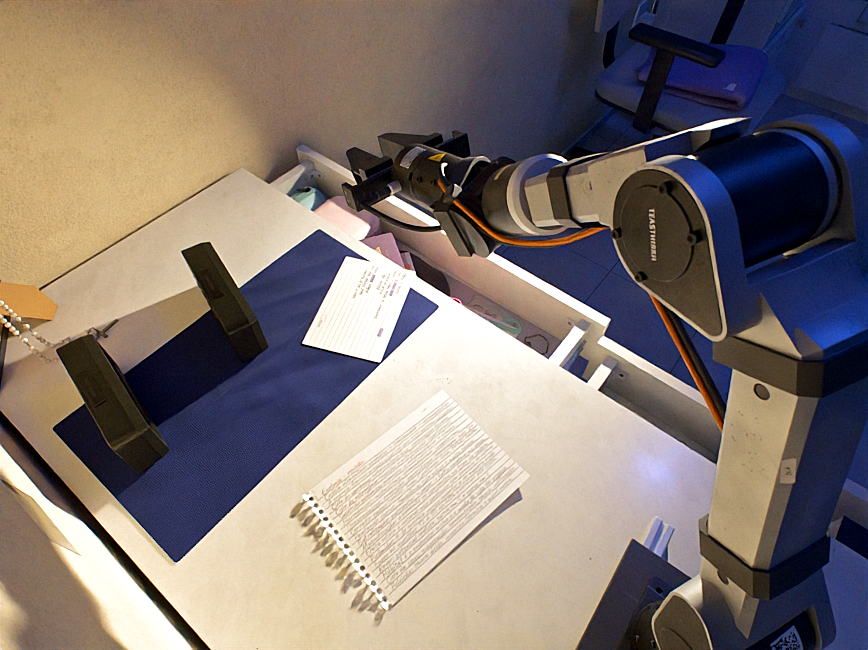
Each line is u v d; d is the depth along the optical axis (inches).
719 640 12.48
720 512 11.72
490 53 51.06
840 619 19.77
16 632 9.25
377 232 34.49
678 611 13.27
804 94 93.28
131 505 21.57
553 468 22.88
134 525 21.16
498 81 54.96
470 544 21.00
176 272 28.82
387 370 25.54
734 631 12.59
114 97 26.37
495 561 20.66
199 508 21.55
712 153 9.25
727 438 10.75
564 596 20.00
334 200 35.04
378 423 23.92
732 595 12.34
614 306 66.40
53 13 22.74
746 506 10.91
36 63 23.17
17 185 25.01
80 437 23.20
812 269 9.17
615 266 70.32
